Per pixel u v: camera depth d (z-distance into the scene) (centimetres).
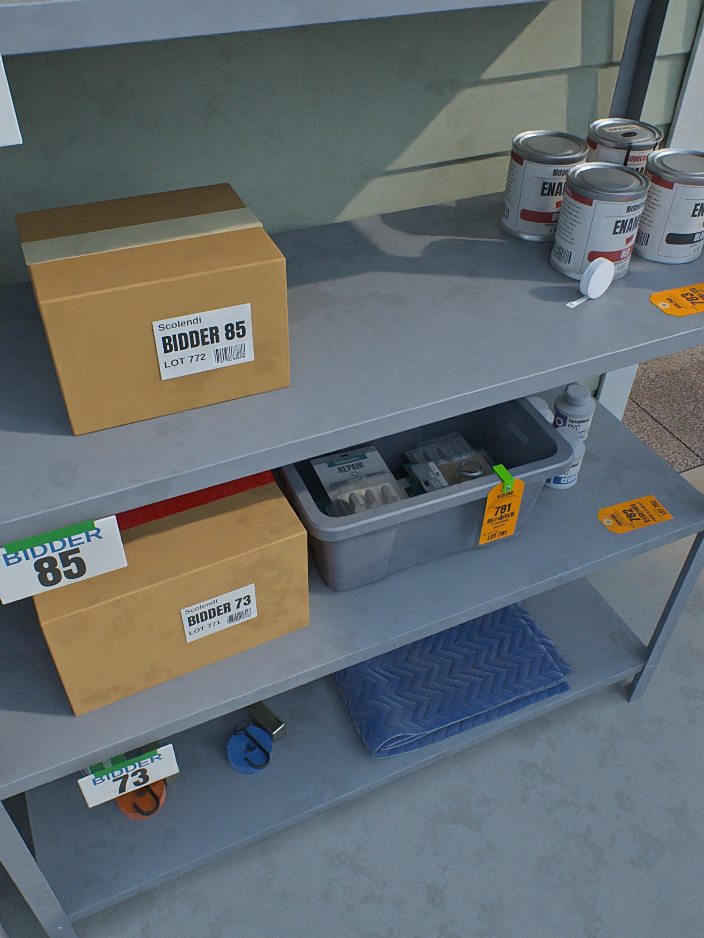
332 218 125.8
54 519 77.7
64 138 102.8
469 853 149.9
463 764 162.9
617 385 181.0
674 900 144.4
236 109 108.7
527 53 122.2
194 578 101.0
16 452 82.8
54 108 99.5
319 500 137.6
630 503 138.9
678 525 135.4
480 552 130.1
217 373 86.7
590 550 130.9
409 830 152.9
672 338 101.5
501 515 119.5
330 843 150.8
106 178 107.5
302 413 88.3
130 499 80.2
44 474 80.4
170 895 143.6
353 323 102.0
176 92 104.4
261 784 144.5
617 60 129.5
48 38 53.0
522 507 125.8
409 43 113.8
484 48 118.9
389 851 149.9
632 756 164.8
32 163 102.8
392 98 118.2
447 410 92.0
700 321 103.8
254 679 112.0
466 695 153.5
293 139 115.3
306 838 151.4
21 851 109.9
